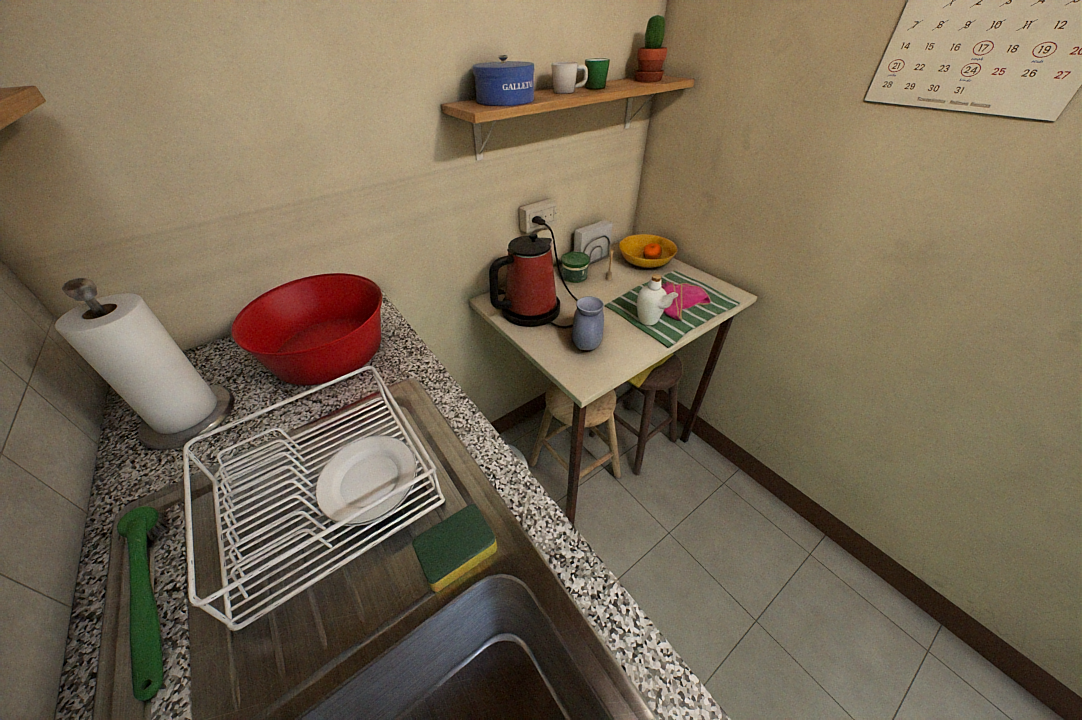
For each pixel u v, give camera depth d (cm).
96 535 56.8
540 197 125.5
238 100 73.6
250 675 44.5
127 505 59.9
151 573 52.6
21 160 62.6
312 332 91.9
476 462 64.5
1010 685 109.3
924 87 81.4
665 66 124.2
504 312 119.0
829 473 131.3
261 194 82.9
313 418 72.5
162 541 55.9
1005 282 82.9
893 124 87.5
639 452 155.7
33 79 59.4
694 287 129.2
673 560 136.2
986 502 99.8
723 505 150.8
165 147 71.2
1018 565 99.3
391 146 92.8
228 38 69.0
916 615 122.3
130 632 45.9
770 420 142.0
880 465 117.2
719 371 152.2
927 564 117.0
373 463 61.0
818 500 138.5
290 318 90.2
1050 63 68.5
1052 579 95.0
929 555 115.6
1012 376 87.4
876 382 109.7
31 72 59.0
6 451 50.7
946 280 90.2
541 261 107.3
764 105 106.3
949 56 77.2
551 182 125.1
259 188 82.2
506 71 85.3
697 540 141.1
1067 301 77.2
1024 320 82.7
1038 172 74.2
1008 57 71.8
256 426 71.4
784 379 131.6
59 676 44.3
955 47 76.2
